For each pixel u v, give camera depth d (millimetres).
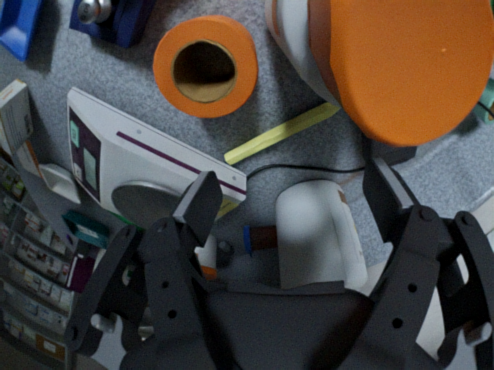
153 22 93
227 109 108
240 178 192
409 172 205
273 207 269
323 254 159
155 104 144
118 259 55
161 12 89
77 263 628
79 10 50
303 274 157
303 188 214
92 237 407
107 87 125
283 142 179
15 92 81
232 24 76
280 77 131
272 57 119
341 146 182
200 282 56
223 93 103
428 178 178
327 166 205
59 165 196
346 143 179
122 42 85
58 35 76
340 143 179
